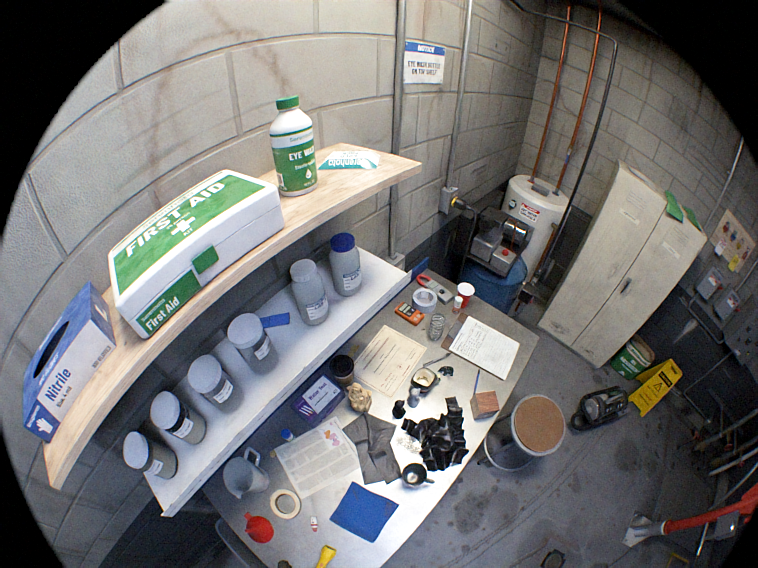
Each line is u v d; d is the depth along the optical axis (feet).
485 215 4.278
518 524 4.947
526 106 4.438
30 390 0.406
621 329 5.677
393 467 3.111
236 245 1.049
